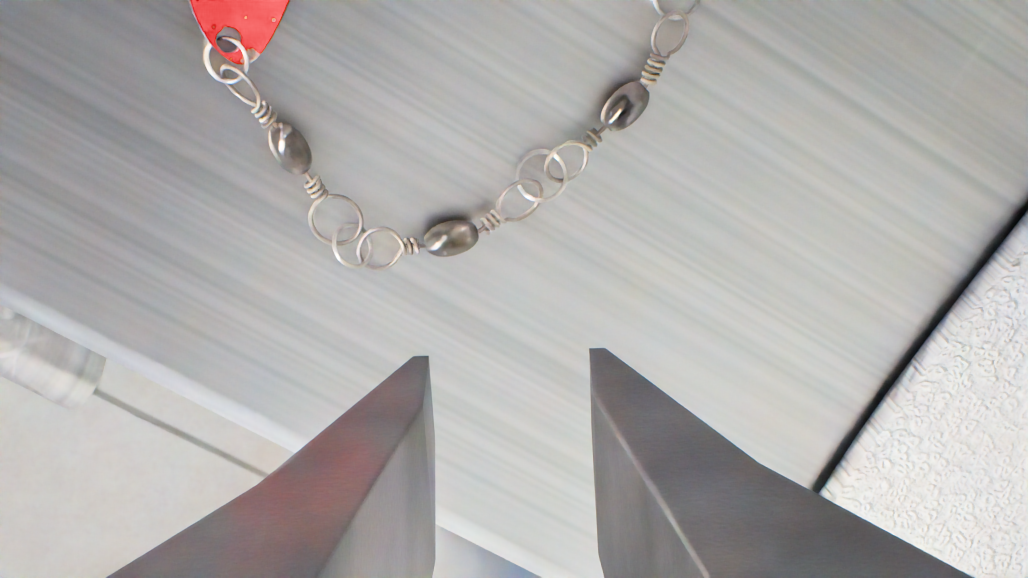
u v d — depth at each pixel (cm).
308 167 31.4
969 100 33.3
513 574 72.3
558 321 33.5
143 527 134.4
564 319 33.5
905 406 34.6
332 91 31.4
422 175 32.2
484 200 32.5
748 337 34.2
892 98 33.1
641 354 34.0
